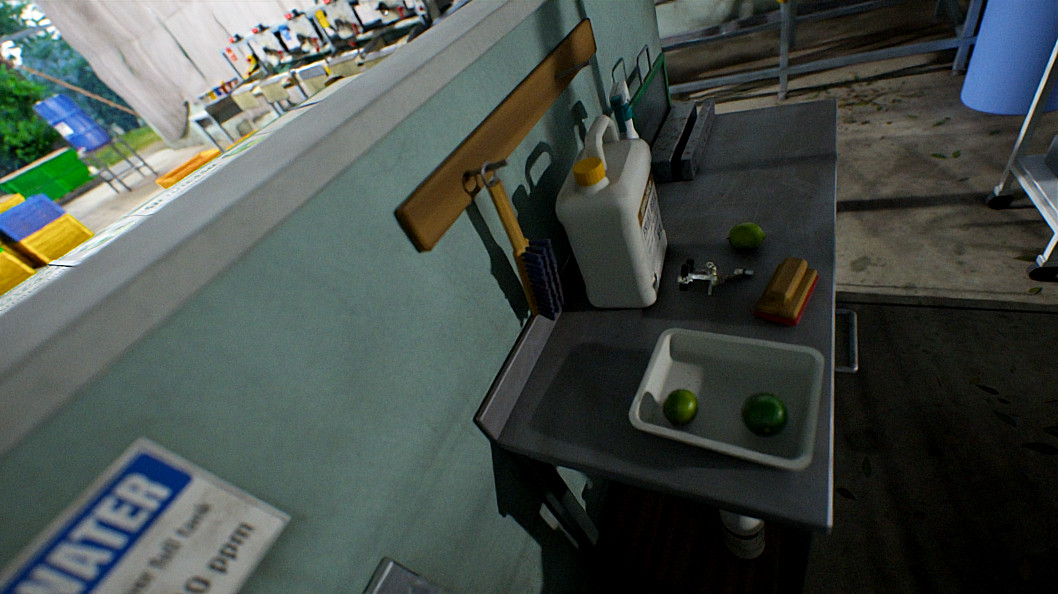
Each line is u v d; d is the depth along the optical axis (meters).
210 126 5.173
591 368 0.716
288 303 0.402
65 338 0.273
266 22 5.730
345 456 0.464
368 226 0.470
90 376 0.284
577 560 1.011
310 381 0.425
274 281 0.390
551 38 0.764
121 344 0.295
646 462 0.579
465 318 0.616
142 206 1.145
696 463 0.558
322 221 0.425
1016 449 1.168
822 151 0.926
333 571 0.461
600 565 1.113
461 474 0.631
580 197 0.649
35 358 0.263
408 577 0.533
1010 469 1.142
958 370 1.351
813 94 2.758
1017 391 1.262
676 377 0.650
